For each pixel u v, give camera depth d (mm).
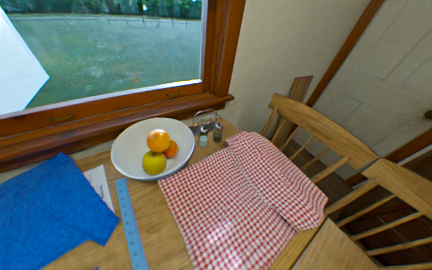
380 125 999
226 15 423
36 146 334
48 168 383
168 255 283
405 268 368
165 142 384
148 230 314
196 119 689
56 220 293
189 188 395
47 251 252
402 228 655
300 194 371
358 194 438
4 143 325
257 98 868
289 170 447
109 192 368
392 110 907
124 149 416
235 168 464
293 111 607
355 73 1030
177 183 380
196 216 343
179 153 476
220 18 441
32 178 360
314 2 578
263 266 253
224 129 633
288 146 1675
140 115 480
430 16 640
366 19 857
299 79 963
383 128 988
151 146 371
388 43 825
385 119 963
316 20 670
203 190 401
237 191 393
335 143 487
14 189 330
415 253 624
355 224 875
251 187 420
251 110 927
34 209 304
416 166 778
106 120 442
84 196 336
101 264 255
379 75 918
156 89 518
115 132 474
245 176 449
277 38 613
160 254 282
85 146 442
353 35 948
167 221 334
